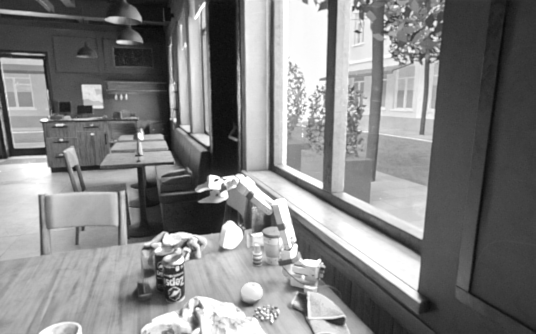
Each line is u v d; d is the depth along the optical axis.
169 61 7.821
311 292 0.900
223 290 1.006
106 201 1.673
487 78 0.570
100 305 0.931
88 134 6.269
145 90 8.096
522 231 0.538
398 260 0.914
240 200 1.867
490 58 0.563
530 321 0.537
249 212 1.697
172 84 7.833
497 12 0.547
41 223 1.629
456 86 0.635
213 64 2.942
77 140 6.247
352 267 1.004
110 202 1.672
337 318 0.851
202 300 0.879
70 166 2.998
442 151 0.675
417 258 0.925
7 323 0.860
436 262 0.708
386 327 0.875
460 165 0.638
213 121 3.033
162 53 8.336
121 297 0.969
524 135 0.526
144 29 8.094
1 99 7.591
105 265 1.157
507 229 0.561
